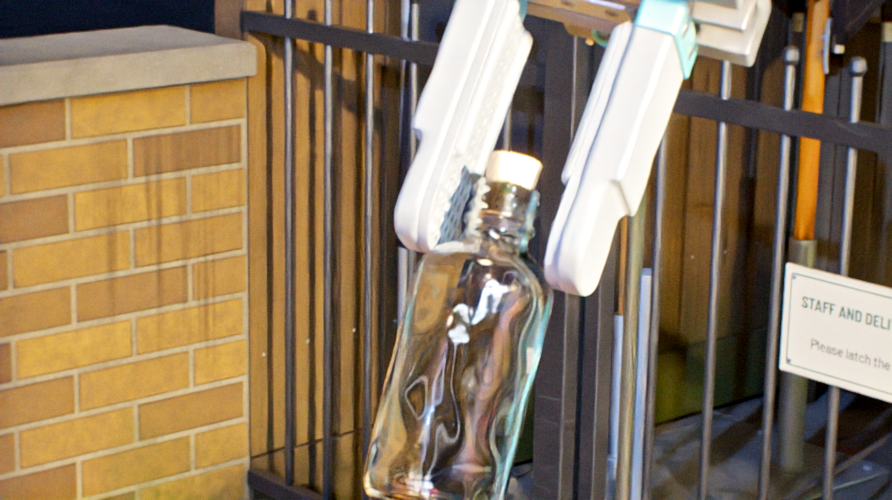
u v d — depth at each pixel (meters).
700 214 4.392
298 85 3.624
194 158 3.515
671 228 4.344
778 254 2.738
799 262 4.032
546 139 2.990
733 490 4.039
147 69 3.384
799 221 4.020
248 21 3.503
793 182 4.570
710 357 2.858
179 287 3.551
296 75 3.616
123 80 3.359
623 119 0.582
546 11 0.632
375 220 3.814
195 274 3.567
